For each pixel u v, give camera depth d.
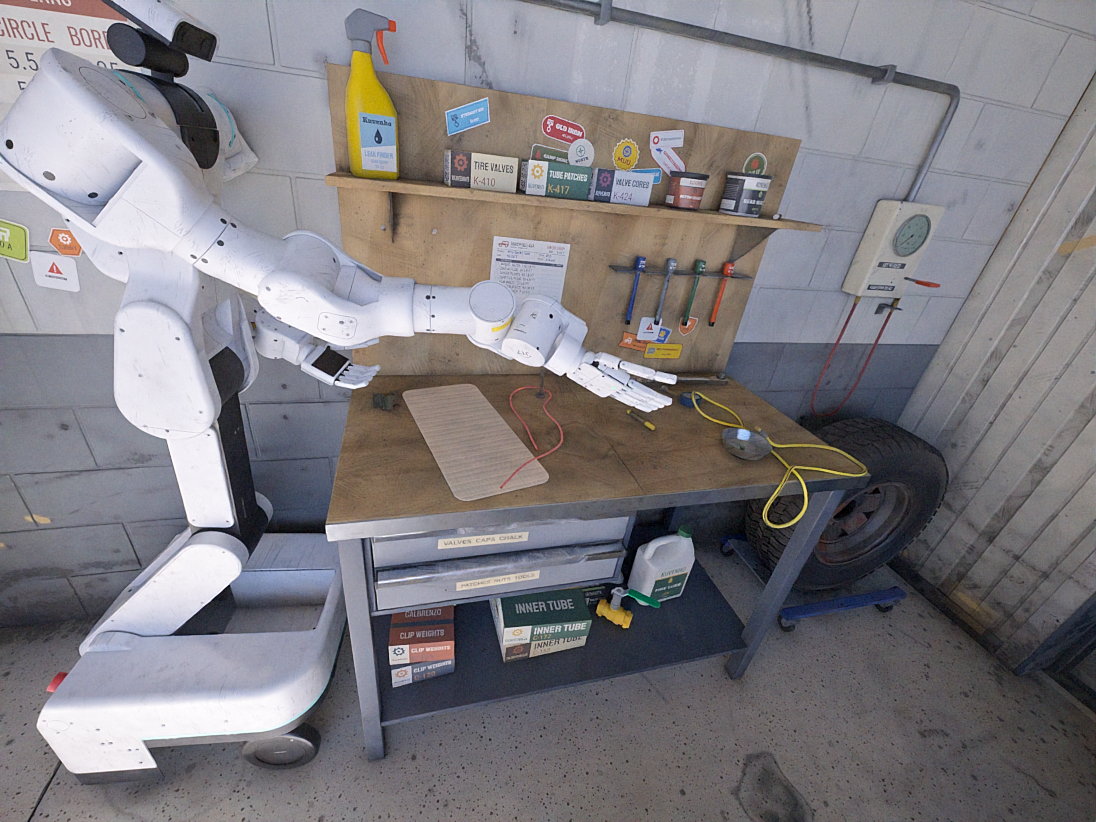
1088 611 1.514
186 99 0.685
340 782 1.190
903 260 1.511
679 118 1.200
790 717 1.462
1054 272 1.554
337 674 1.430
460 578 0.985
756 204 1.189
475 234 1.178
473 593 1.020
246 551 1.050
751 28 1.139
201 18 0.891
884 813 1.258
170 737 1.041
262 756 1.158
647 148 1.180
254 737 1.087
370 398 1.178
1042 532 1.600
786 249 1.476
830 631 1.769
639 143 1.169
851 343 1.760
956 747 1.434
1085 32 1.369
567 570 1.062
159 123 0.547
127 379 0.776
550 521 0.924
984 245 1.679
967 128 1.425
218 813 1.111
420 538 0.900
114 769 1.074
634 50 1.102
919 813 1.267
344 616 1.329
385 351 1.271
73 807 1.093
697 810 1.219
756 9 1.121
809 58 1.169
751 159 1.262
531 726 1.357
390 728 1.313
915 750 1.413
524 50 1.045
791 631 1.731
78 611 1.482
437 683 1.263
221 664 1.057
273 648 1.102
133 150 0.496
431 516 0.826
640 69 1.122
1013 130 1.470
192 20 0.631
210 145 0.731
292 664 1.074
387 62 0.905
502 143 1.092
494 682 1.282
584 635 1.353
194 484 0.955
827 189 1.409
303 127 1.014
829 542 1.819
